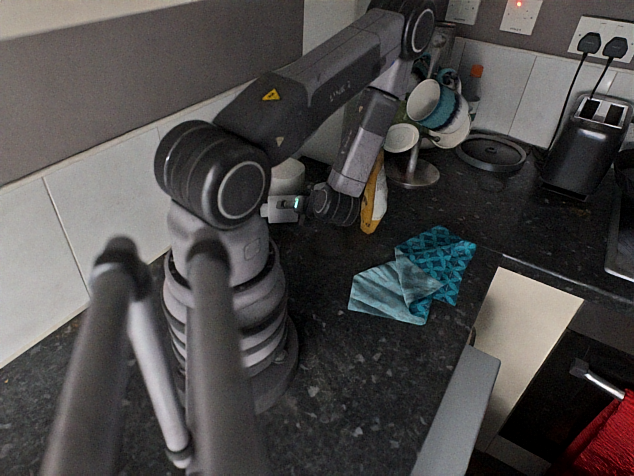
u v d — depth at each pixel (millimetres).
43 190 611
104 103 651
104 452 127
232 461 121
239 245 470
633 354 913
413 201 1067
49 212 631
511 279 973
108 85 645
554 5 1144
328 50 527
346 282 834
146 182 769
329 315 767
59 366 660
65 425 130
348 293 811
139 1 293
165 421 321
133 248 221
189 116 799
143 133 724
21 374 646
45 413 601
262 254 512
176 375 605
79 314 739
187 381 435
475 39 1285
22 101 552
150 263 846
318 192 718
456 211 1043
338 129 1111
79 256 705
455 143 1085
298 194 1043
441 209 1046
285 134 475
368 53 533
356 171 672
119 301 182
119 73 653
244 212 461
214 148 419
